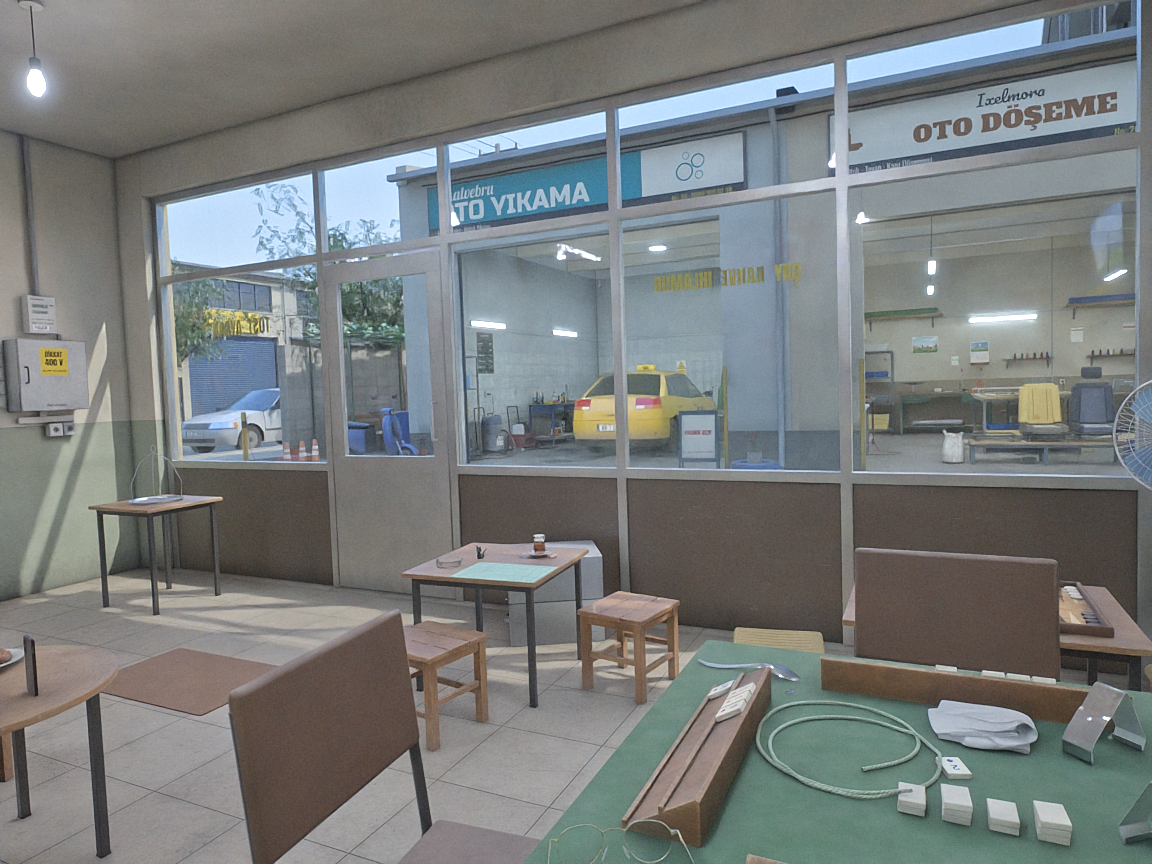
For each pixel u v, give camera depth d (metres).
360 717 1.208
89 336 5.187
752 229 9.845
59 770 2.492
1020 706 1.050
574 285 18.048
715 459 9.387
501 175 11.402
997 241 13.413
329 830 2.093
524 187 11.236
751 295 9.905
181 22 3.450
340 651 1.186
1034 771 0.908
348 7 3.369
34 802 2.296
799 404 9.722
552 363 16.946
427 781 2.338
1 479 4.686
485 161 11.098
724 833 0.806
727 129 9.877
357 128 4.364
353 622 3.996
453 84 4.055
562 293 17.446
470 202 11.672
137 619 4.193
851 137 9.194
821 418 9.612
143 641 3.804
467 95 4.021
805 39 3.251
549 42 3.780
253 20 3.455
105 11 3.329
